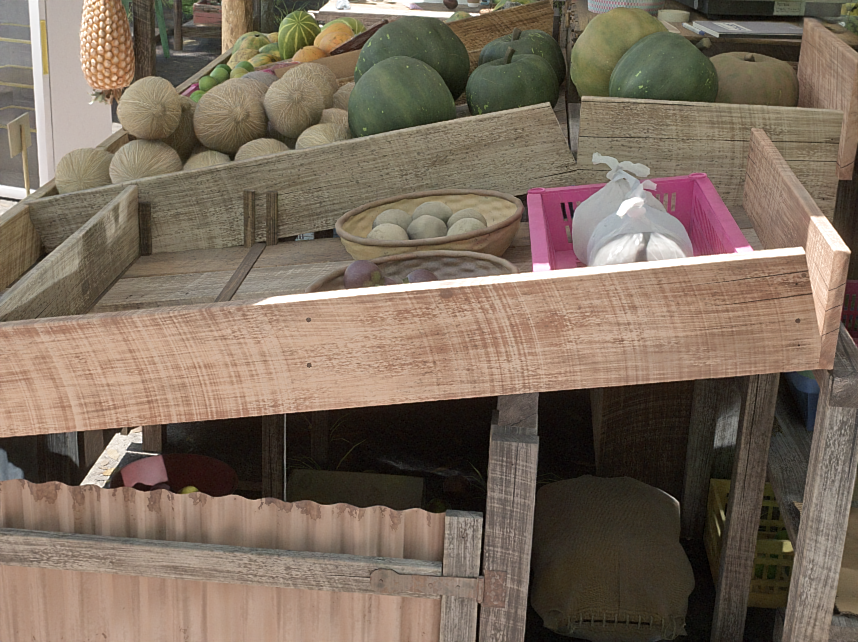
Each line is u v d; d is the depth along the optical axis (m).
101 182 2.540
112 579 1.906
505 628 1.857
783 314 1.671
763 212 2.134
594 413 3.268
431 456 3.348
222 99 2.509
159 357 1.758
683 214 2.177
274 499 1.854
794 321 1.673
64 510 1.883
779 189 2.014
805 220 1.817
